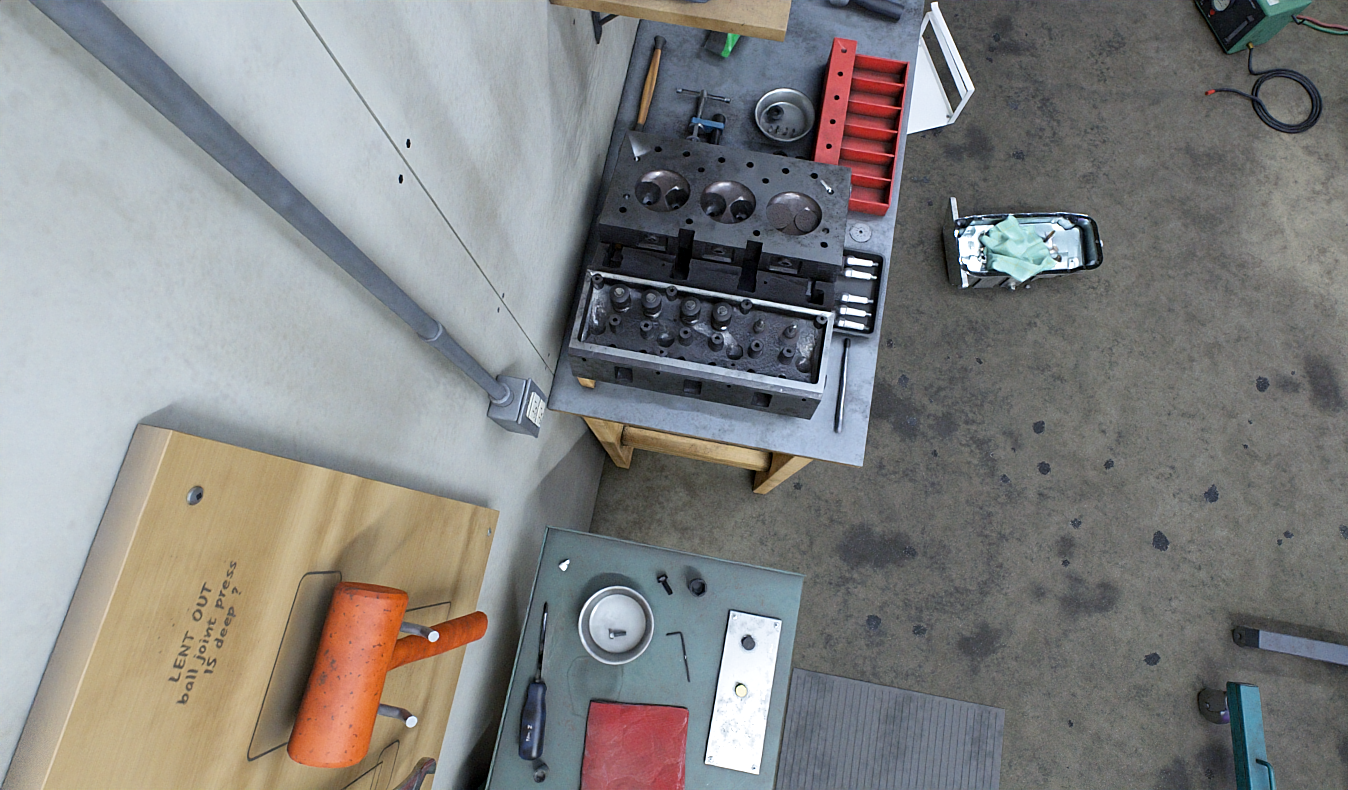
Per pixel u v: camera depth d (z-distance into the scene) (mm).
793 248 1063
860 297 1199
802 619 1958
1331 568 1994
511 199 804
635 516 2020
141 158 308
